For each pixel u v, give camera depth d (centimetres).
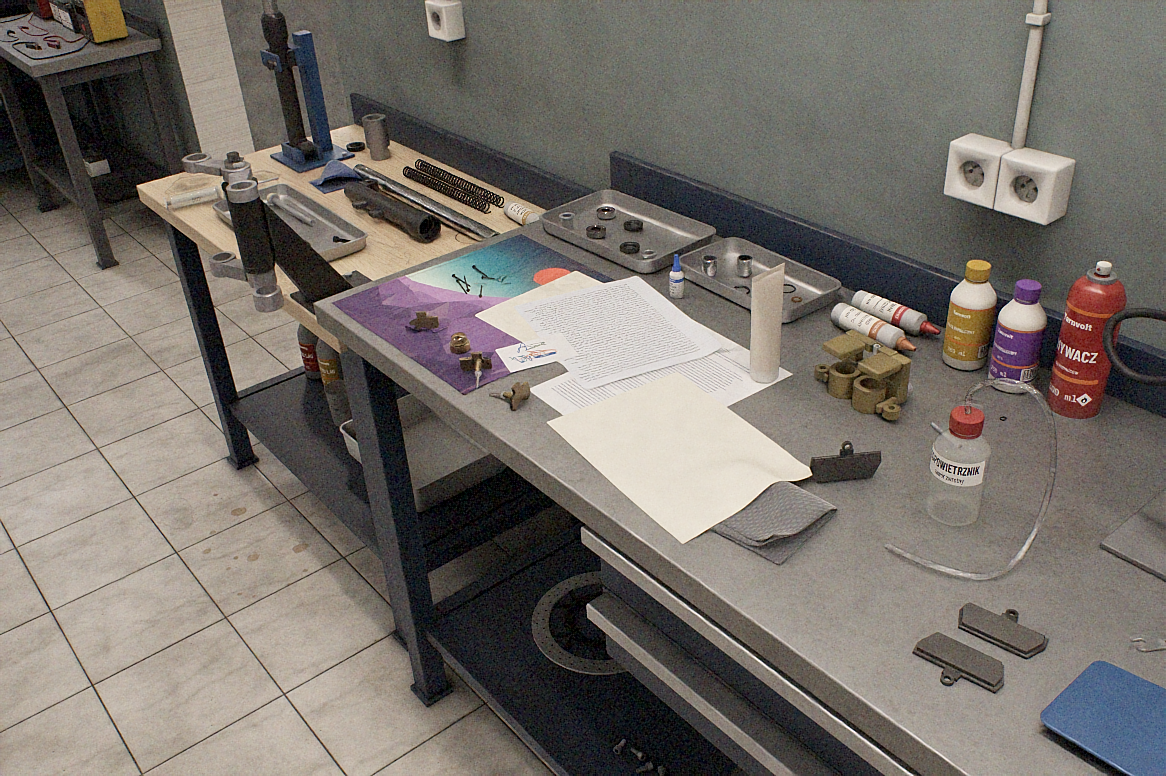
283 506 275.6
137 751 211.4
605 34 194.9
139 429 310.2
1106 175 131.3
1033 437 131.6
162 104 396.2
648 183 195.6
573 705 189.6
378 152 255.8
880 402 136.9
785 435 134.9
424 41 245.4
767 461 129.9
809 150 167.2
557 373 150.6
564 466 132.0
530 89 219.8
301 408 277.5
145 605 247.0
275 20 241.2
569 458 133.4
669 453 132.9
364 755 207.6
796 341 154.4
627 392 145.2
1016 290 134.5
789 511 119.1
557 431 138.3
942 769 93.5
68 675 229.7
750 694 119.6
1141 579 109.9
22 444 306.9
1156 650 101.8
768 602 110.2
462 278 177.6
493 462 245.5
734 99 175.7
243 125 407.5
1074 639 103.6
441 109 250.9
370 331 164.1
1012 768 91.7
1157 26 120.1
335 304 172.3
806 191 171.0
